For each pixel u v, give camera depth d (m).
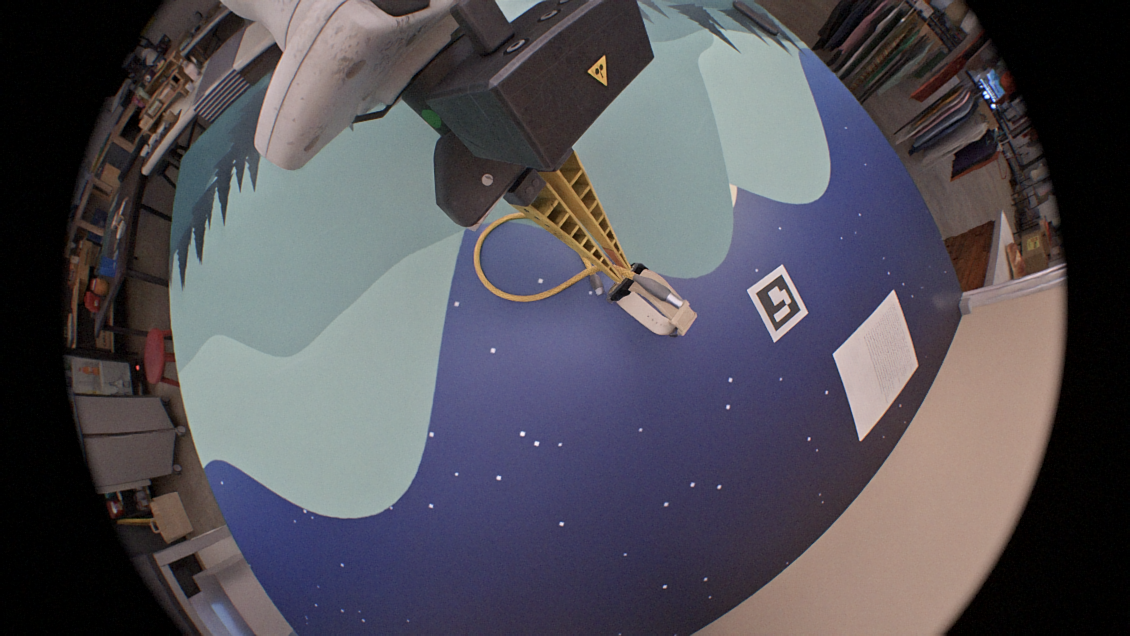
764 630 0.190
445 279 0.313
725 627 0.225
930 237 0.355
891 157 0.384
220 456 0.257
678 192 0.338
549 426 0.290
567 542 0.267
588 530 0.271
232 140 0.352
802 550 0.262
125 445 0.498
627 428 0.291
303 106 0.054
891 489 0.234
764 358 0.306
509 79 0.059
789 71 0.402
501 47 0.069
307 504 0.259
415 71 0.094
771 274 0.324
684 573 0.260
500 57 0.063
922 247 0.349
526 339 0.304
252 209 0.325
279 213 0.324
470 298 0.310
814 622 0.159
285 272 0.309
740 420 0.294
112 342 0.772
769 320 0.314
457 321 0.305
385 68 0.082
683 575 0.260
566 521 0.272
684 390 0.299
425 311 0.306
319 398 0.284
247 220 0.322
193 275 0.303
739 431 0.292
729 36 0.411
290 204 0.326
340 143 0.344
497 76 0.058
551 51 0.062
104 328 0.444
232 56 0.629
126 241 0.476
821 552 0.240
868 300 0.324
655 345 0.306
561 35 0.061
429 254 0.317
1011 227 1.676
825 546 0.244
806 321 0.315
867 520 0.227
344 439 0.278
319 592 0.233
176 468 0.901
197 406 0.267
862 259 0.335
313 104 0.055
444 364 0.297
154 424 0.780
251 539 0.237
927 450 0.226
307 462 0.269
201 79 0.622
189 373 0.275
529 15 0.078
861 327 0.316
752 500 0.277
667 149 0.349
